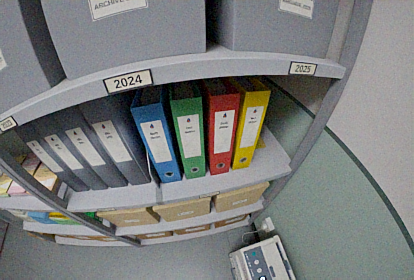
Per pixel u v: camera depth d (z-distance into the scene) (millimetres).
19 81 149
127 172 446
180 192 487
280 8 187
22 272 560
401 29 96
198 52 226
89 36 162
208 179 522
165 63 188
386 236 172
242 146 456
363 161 268
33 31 120
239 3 178
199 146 414
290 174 550
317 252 427
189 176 512
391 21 109
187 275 913
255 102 348
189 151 420
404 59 116
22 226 578
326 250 381
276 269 529
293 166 517
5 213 668
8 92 148
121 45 189
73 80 196
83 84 170
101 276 824
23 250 740
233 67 209
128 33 179
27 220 609
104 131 321
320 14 193
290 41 234
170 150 402
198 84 465
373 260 187
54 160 336
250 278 521
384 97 189
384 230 182
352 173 305
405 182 148
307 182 508
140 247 1065
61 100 172
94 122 297
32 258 725
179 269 948
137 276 878
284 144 640
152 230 739
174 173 482
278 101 627
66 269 782
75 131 297
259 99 343
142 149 495
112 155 380
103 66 202
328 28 215
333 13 189
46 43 158
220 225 1059
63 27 135
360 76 238
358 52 208
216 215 805
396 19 96
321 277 374
